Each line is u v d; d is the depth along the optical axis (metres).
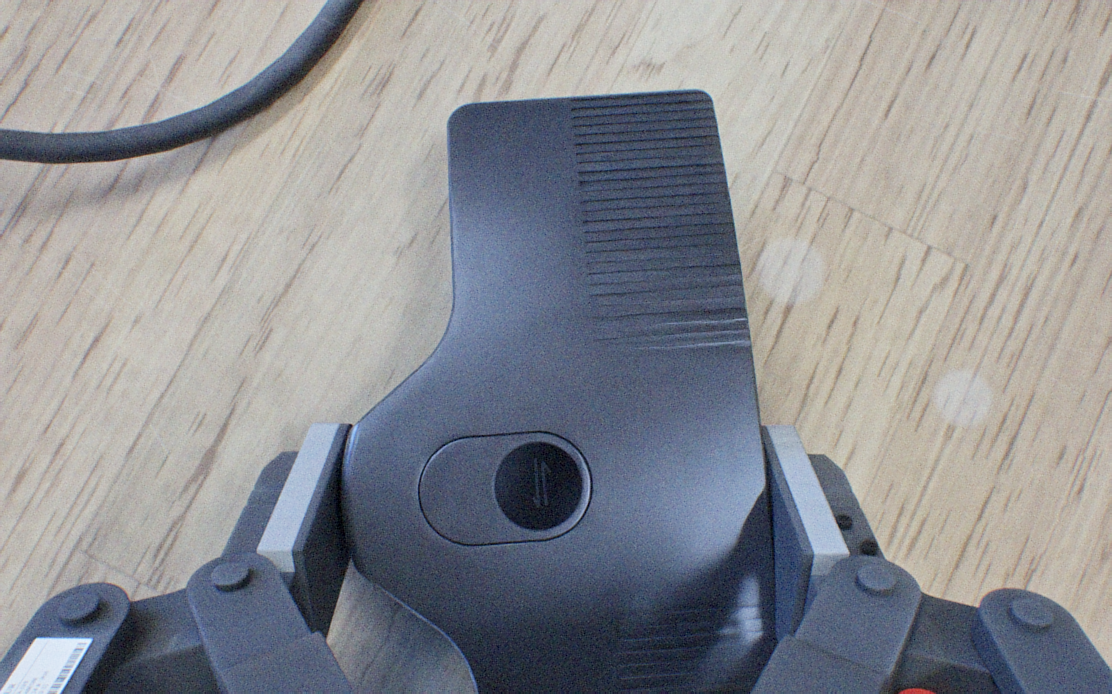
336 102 0.193
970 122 0.194
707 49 0.196
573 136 0.166
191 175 0.190
